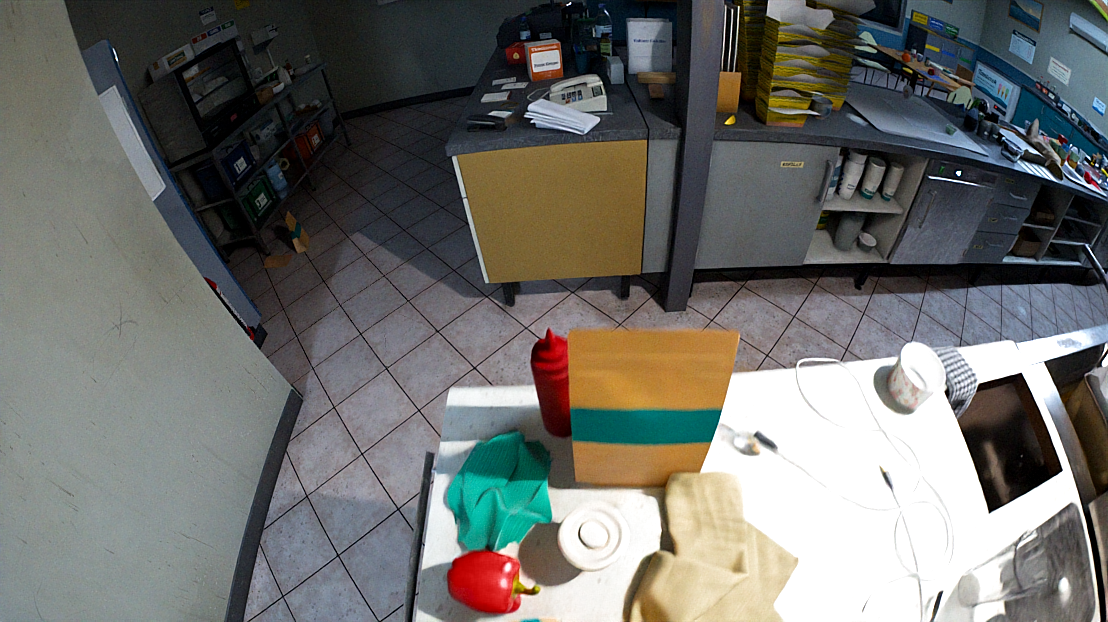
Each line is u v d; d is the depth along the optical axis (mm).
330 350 1999
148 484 884
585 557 430
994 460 587
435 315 2076
